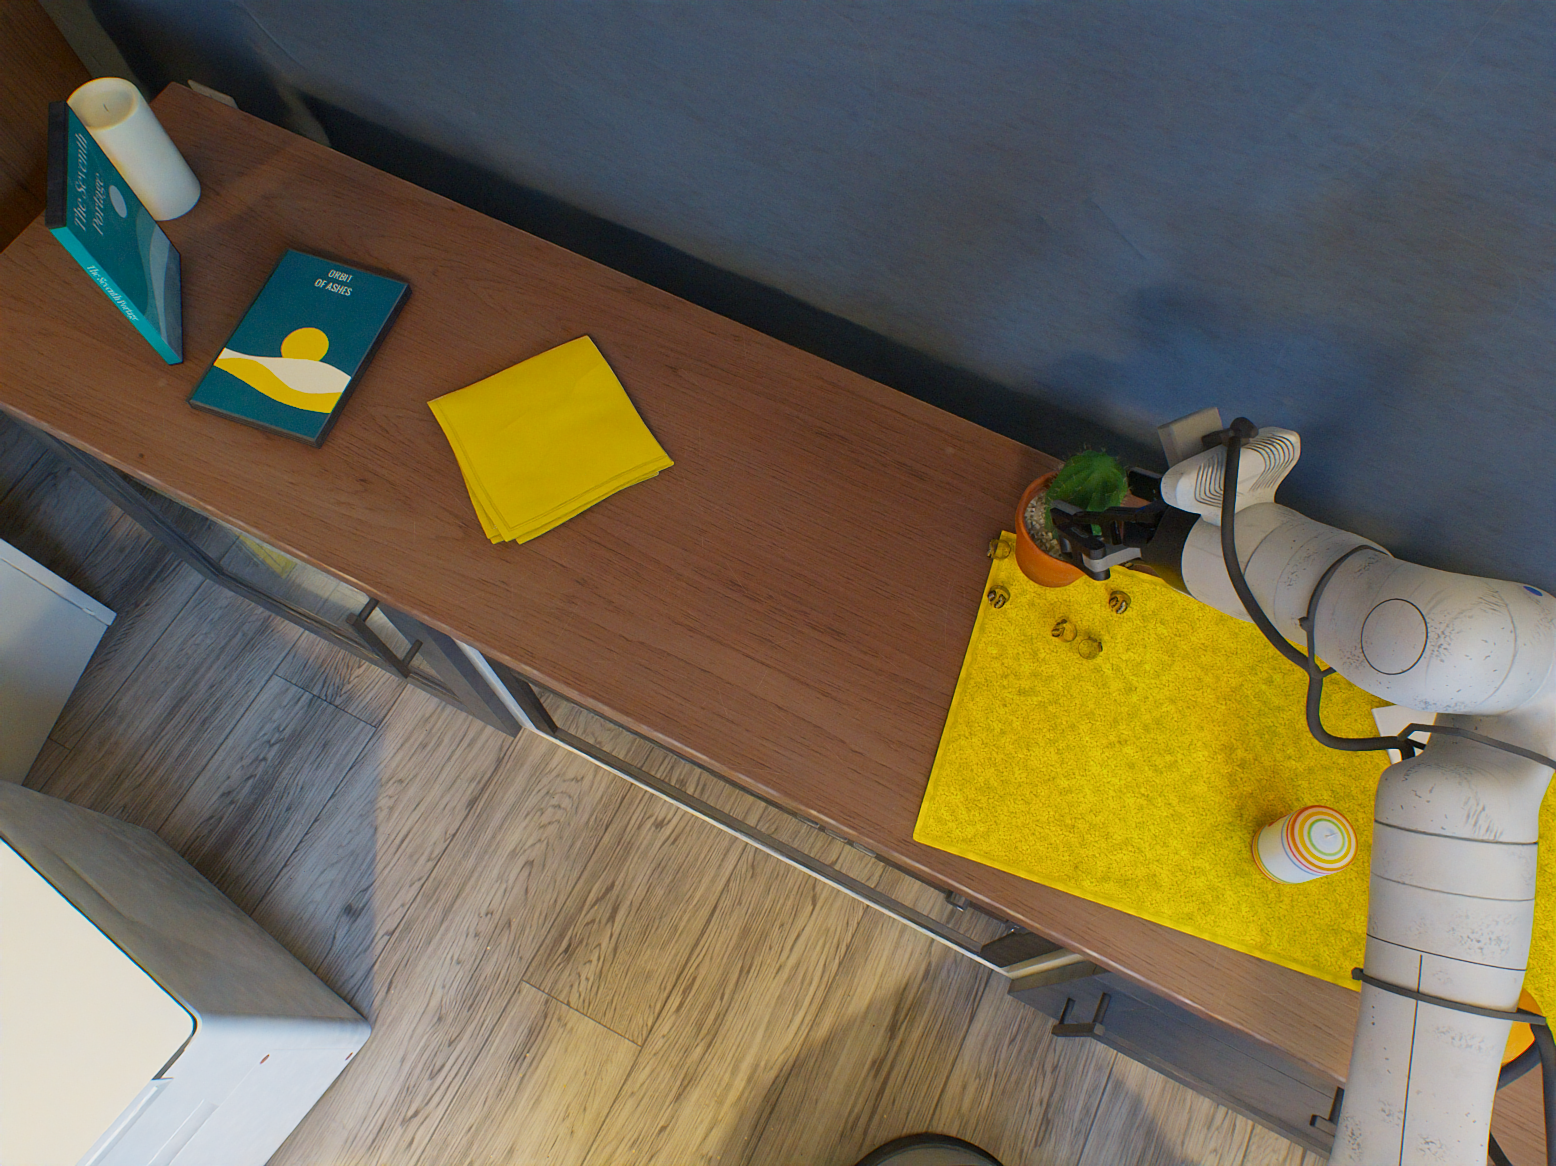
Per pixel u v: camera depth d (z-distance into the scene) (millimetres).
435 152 1258
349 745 1510
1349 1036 800
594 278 1061
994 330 1064
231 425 992
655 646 913
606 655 909
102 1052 927
